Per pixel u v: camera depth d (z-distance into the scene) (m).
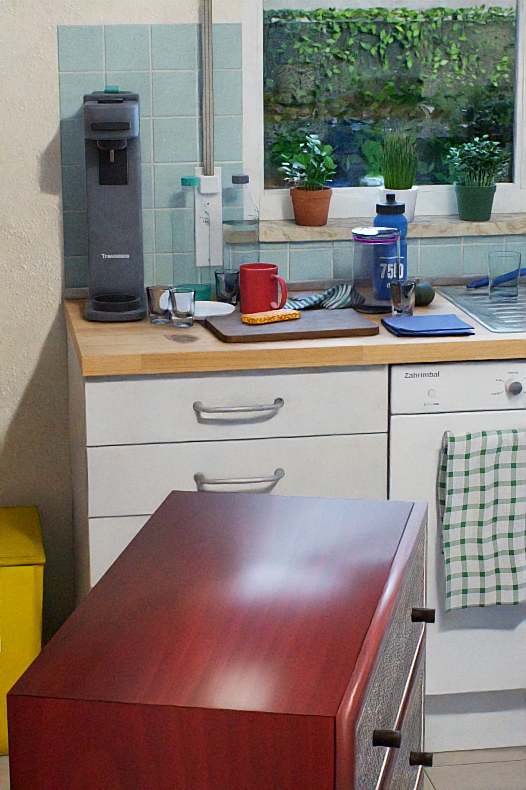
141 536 2.623
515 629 3.867
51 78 4.031
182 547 2.575
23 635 3.901
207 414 3.654
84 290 4.130
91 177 3.913
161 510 2.742
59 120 4.054
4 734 3.960
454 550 3.732
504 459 3.708
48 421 4.205
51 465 4.230
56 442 4.219
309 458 3.709
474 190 4.236
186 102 4.089
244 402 3.661
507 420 3.757
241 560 2.520
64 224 4.108
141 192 3.936
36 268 4.121
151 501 3.677
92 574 3.693
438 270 4.269
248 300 3.937
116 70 4.049
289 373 3.661
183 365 3.598
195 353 3.596
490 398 3.736
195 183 4.014
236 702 2.053
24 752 2.092
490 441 3.689
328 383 3.679
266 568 2.488
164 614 2.321
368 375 3.688
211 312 3.934
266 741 2.035
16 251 4.105
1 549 3.914
